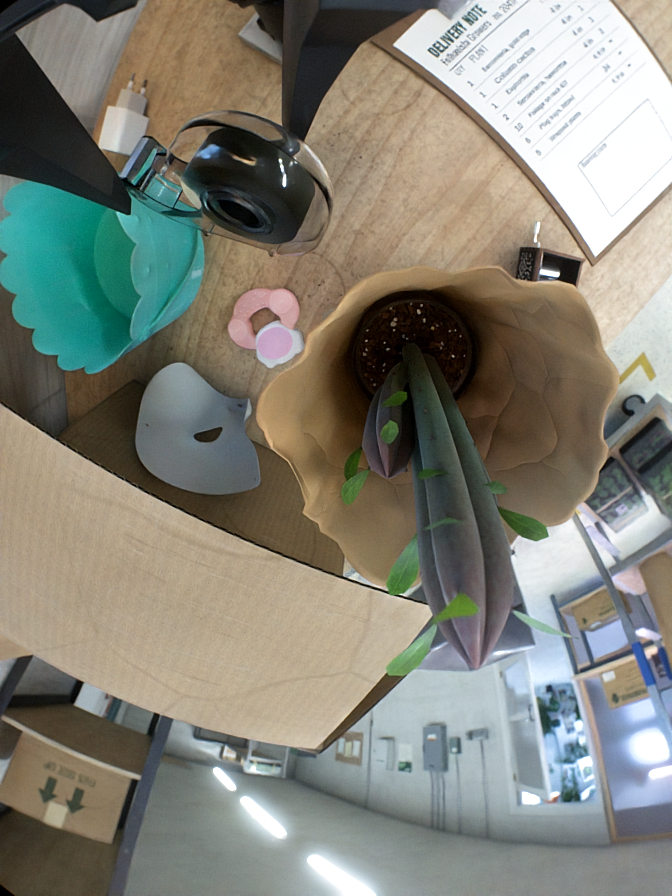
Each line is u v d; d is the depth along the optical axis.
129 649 0.133
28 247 0.164
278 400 0.109
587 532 1.044
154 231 0.172
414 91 0.150
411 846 1.519
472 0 0.081
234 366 0.335
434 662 1.673
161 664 0.139
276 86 0.152
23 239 0.154
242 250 0.253
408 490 0.209
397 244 0.241
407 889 0.825
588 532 1.085
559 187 0.179
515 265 0.237
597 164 0.155
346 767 3.676
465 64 0.125
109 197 0.072
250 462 0.317
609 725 9.991
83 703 1.036
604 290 0.231
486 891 0.681
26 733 0.325
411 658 0.081
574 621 2.899
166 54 0.119
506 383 0.193
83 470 0.113
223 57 0.130
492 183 0.193
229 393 0.359
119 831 0.487
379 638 0.160
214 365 0.336
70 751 0.338
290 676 0.155
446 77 0.136
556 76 0.113
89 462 0.113
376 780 3.069
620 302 0.233
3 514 0.105
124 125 0.143
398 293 0.270
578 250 0.213
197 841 1.138
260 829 1.669
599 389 0.104
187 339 0.316
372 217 0.228
